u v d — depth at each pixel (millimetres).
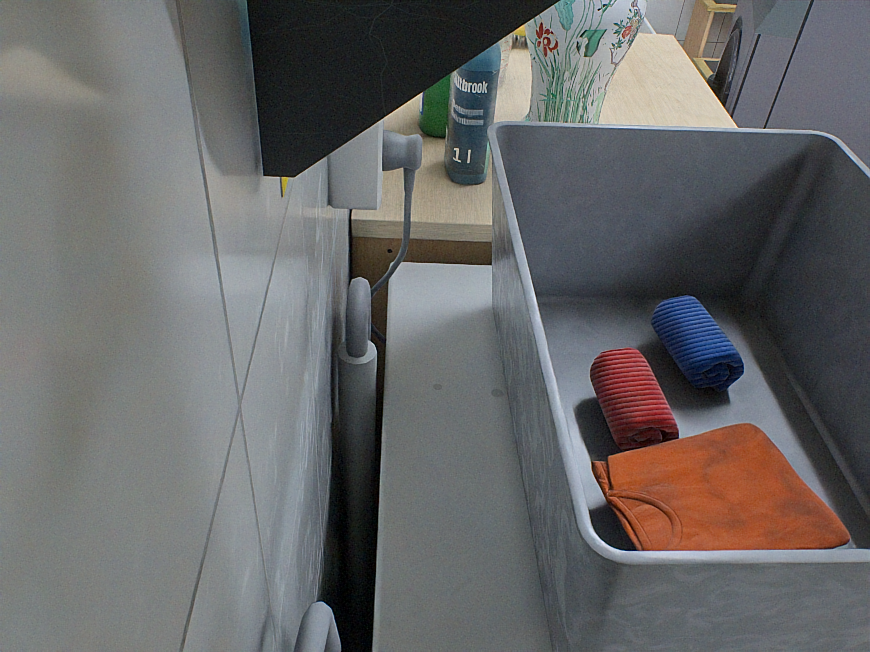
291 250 433
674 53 1437
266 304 354
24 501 124
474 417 772
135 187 172
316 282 578
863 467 723
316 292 581
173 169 200
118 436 166
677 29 3449
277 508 413
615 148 814
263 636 380
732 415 792
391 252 998
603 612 463
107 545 162
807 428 784
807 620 484
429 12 273
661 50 1445
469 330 874
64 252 136
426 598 619
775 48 1763
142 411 182
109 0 153
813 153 827
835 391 771
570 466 451
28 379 124
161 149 189
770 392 821
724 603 459
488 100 946
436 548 654
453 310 900
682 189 846
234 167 274
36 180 125
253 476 335
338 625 1028
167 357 200
